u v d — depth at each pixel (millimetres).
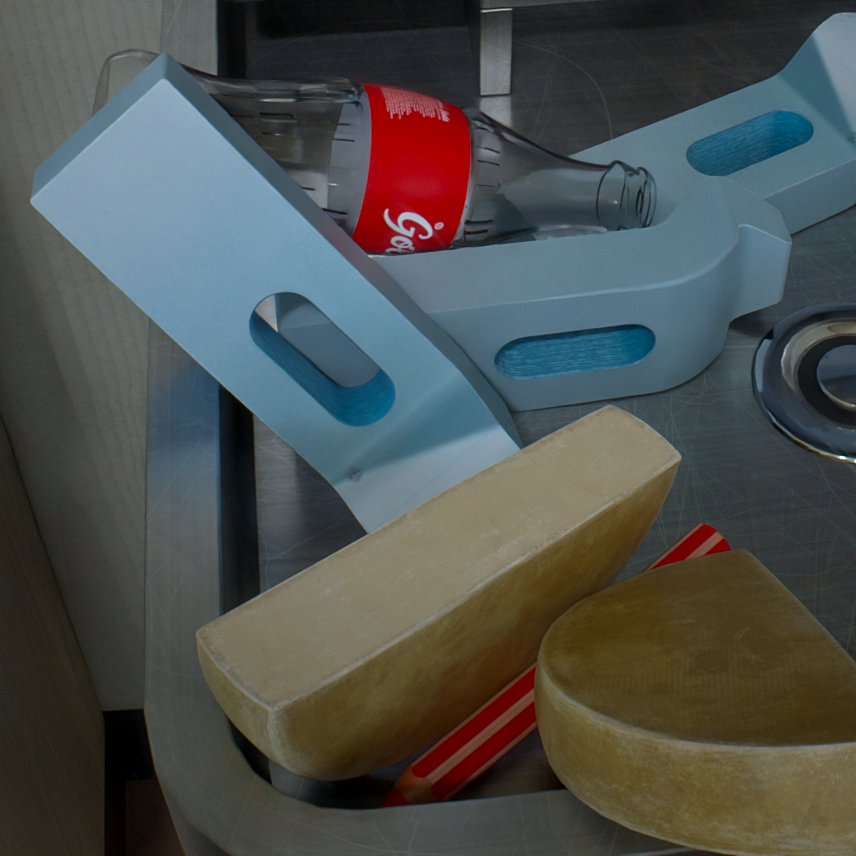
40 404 938
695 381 535
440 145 503
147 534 427
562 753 368
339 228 474
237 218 443
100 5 770
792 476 507
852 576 479
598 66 654
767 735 337
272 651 366
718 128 591
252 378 455
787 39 670
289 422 461
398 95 511
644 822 347
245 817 367
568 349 524
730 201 531
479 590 393
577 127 626
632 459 439
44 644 980
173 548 424
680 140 586
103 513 1010
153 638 403
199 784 372
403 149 497
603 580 447
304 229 447
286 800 371
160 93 430
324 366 495
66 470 978
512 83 644
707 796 335
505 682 437
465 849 363
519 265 505
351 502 465
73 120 810
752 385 534
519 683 435
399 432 467
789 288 567
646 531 452
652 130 589
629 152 580
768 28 675
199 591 414
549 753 377
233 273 446
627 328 530
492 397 477
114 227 436
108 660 1118
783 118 602
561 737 368
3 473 924
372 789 422
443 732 427
